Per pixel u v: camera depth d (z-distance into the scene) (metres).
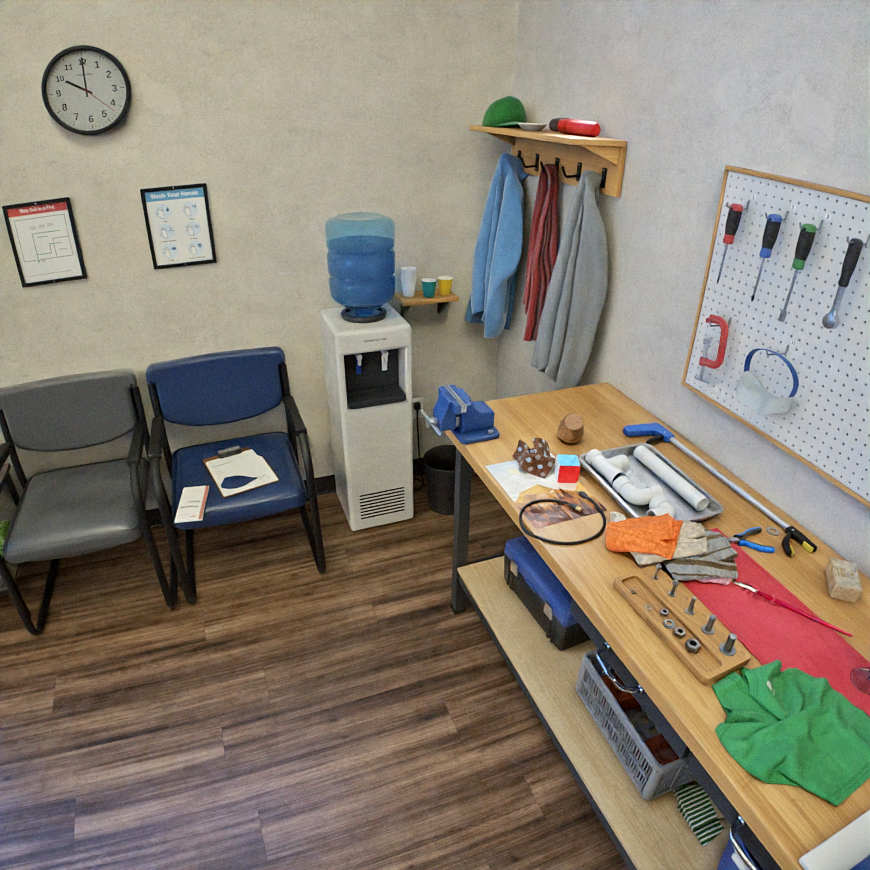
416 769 1.819
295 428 2.300
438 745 1.894
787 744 0.932
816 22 1.150
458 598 2.355
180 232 2.208
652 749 1.545
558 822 1.677
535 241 2.324
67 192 1.987
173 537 2.171
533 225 2.327
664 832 1.416
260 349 2.489
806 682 1.066
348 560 2.644
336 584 2.515
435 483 2.847
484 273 2.621
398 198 2.471
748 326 1.520
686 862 1.347
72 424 2.286
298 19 1.990
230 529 2.799
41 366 2.247
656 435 1.856
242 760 1.814
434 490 2.877
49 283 2.101
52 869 1.454
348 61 2.128
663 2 1.547
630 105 1.786
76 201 2.014
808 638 1.163
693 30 1.479
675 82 1.590
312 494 2.313
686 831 1.416
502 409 1.992
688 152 1.612
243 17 1.921
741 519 1.509
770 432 1.516
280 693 2.042
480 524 2.886
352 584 2.518
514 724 1.967
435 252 2.654
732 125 1.447
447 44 2.221
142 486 2.309
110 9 1.748
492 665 2.178
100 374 2.266
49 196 1.968
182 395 2.420
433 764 1.836
